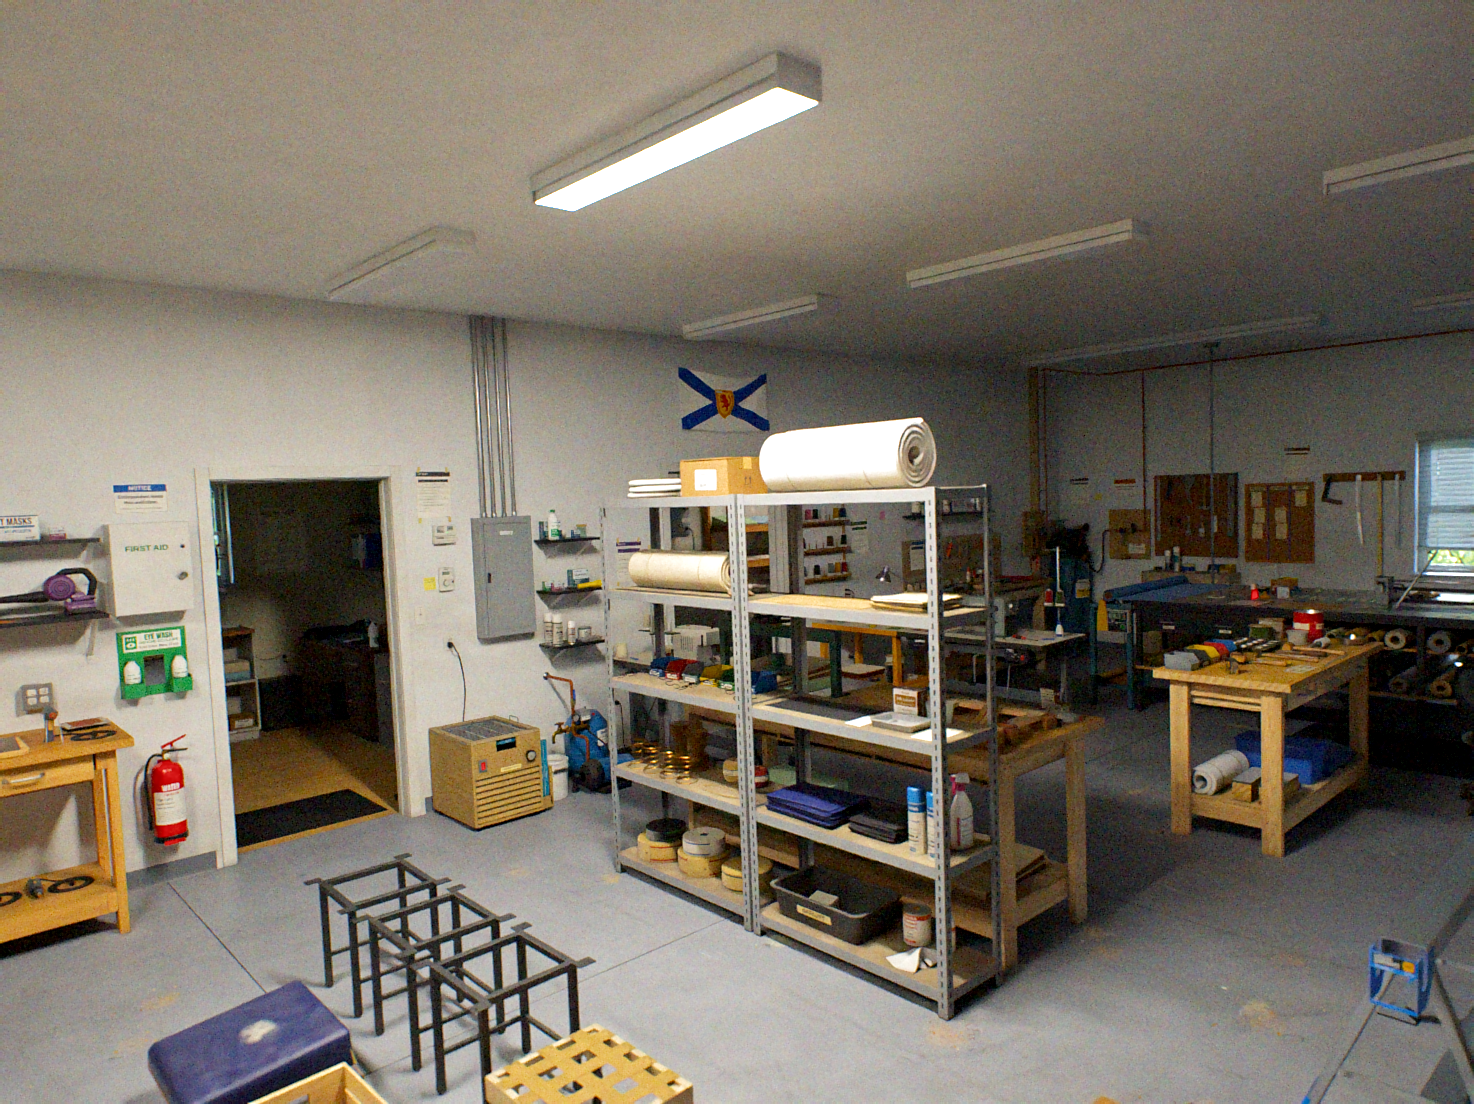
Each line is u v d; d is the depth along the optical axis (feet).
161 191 11.320
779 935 13.362
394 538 18.594
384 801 20.091
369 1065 10.635
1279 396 29.599
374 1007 11.194
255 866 16.705
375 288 15.481
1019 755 11.892
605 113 9.521
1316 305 22.264
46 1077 10.643
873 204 12.942
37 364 14.823
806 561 26.354
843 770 21.038
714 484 13.621
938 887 11.013
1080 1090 9.725
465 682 19.693
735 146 10.569
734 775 14.501
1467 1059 7.596
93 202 11.622
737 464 13.552
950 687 24.824
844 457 11.794
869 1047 10.611
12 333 14.608
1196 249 16.252
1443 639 20.276
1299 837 16.198
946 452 30.536
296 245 13.867
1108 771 20.237
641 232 13.881
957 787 11.580
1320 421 28.828
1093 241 14.563
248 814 19.514
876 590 28.374
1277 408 29.664
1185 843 16.127
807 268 16.550
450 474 19.378
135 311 15.675
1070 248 14.840
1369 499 28.044
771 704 13.242
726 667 15.006
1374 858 15.209
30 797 14.881
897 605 11.524
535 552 20.715
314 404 17.584
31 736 14.406
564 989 12.118
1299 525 29.414
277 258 14.545
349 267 15.261
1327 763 17.213
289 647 28.024
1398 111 10.286
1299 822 16.887
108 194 11.354
